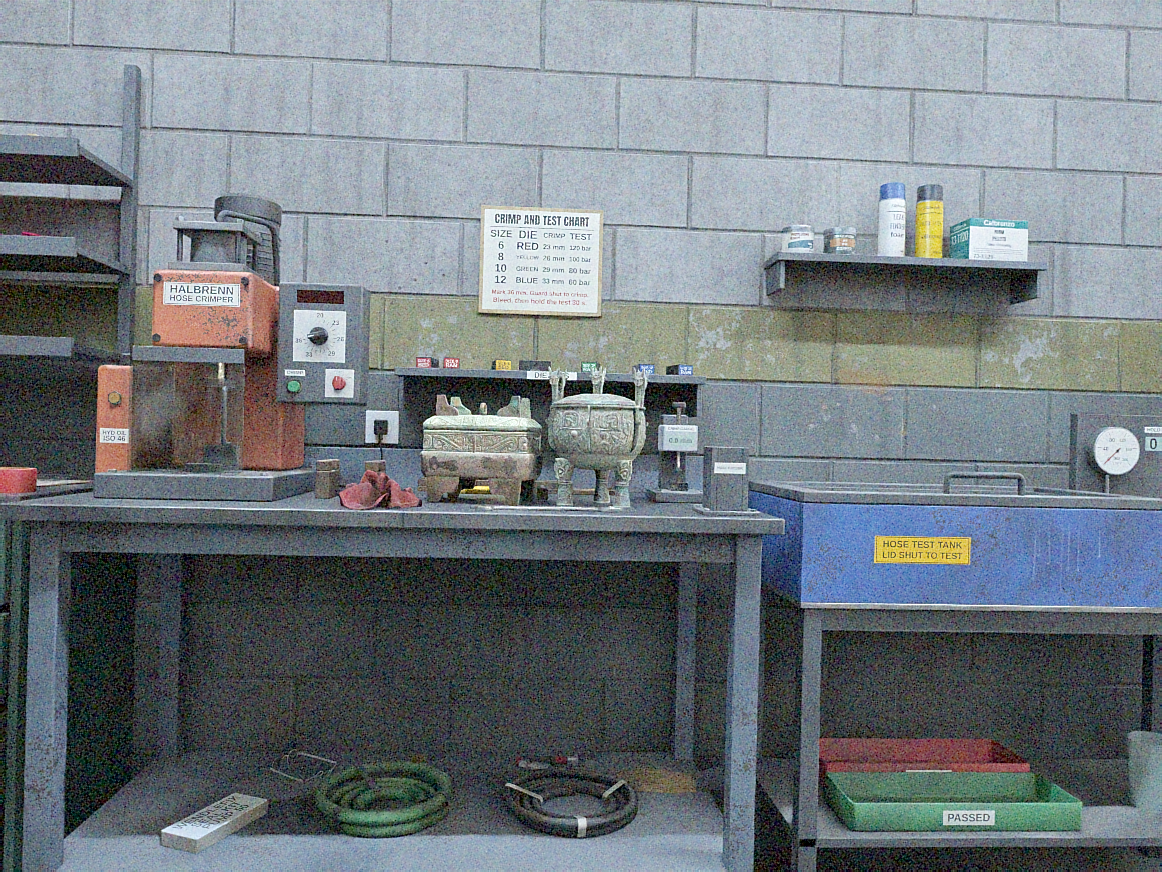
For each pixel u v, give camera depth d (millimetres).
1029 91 2364
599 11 2293
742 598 1644
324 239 2248
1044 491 2159
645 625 2299
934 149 2348
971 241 2226
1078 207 2372
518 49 2279
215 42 2231
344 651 2252
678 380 2132
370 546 1612
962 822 1809
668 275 2303
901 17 2345
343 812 1751
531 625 2280
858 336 2335
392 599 2258
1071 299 2371
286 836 1745
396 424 2245
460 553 1622
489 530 1625
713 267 2310
